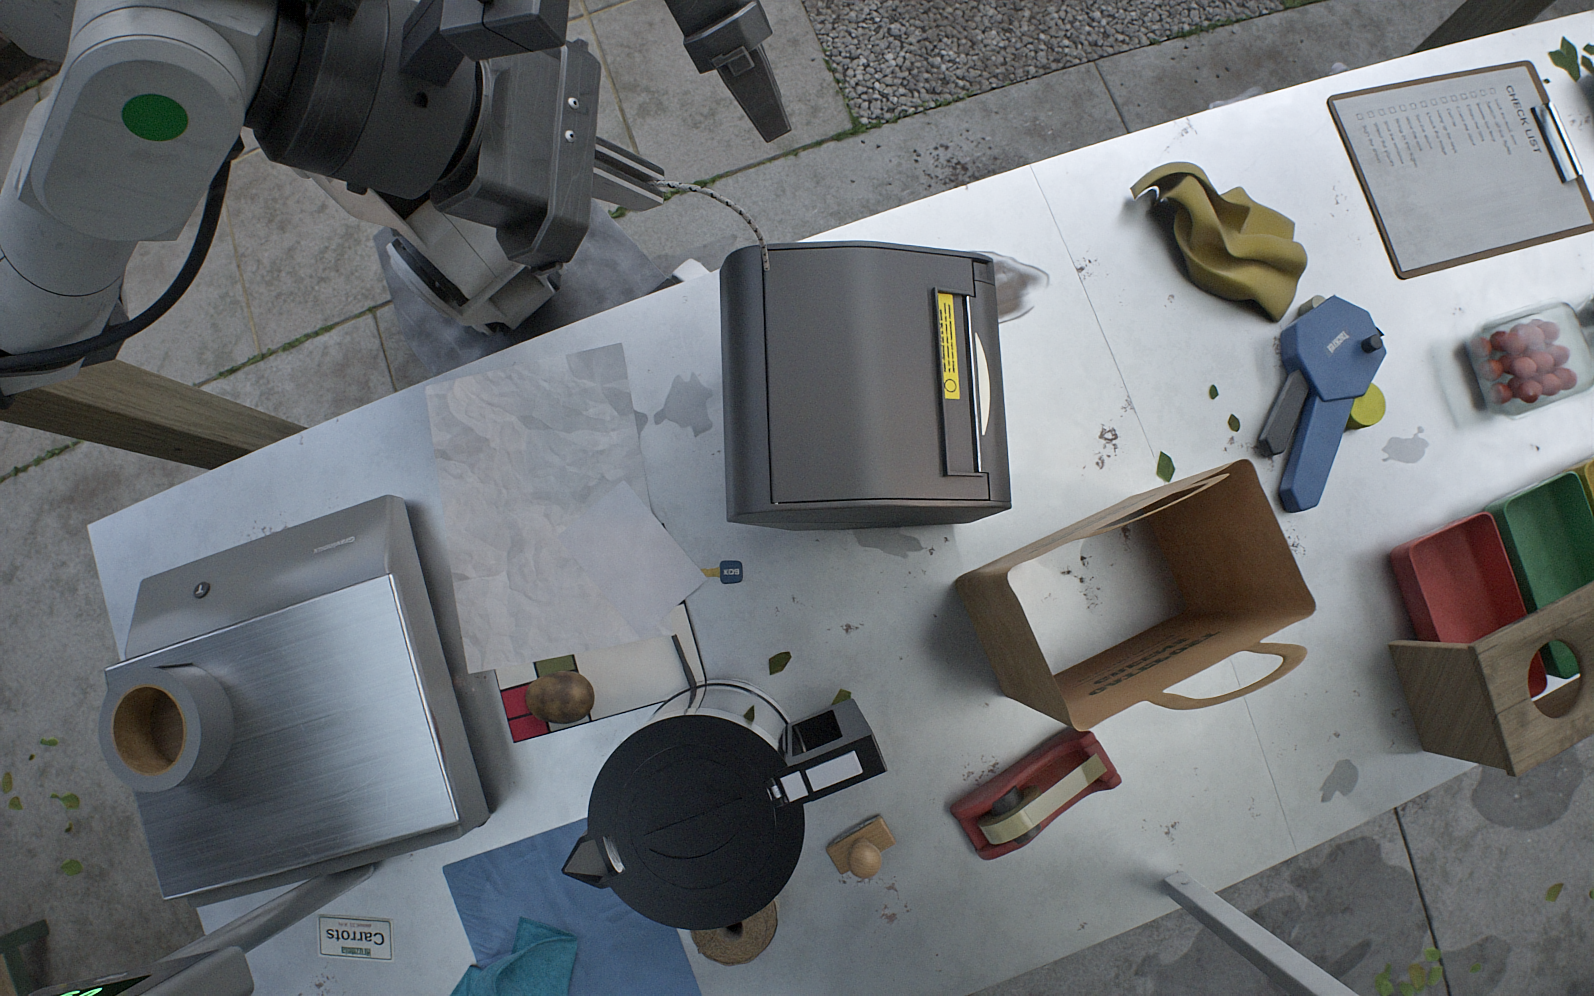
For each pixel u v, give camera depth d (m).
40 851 1.680
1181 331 0.865
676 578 0.842
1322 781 0.824
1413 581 0.806
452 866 0.822
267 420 1.423
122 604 0.847
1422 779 0.823
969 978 0.811
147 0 0.263
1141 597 0.842
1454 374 0.860
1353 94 0.886
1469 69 0.890
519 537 0.847
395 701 0.733
